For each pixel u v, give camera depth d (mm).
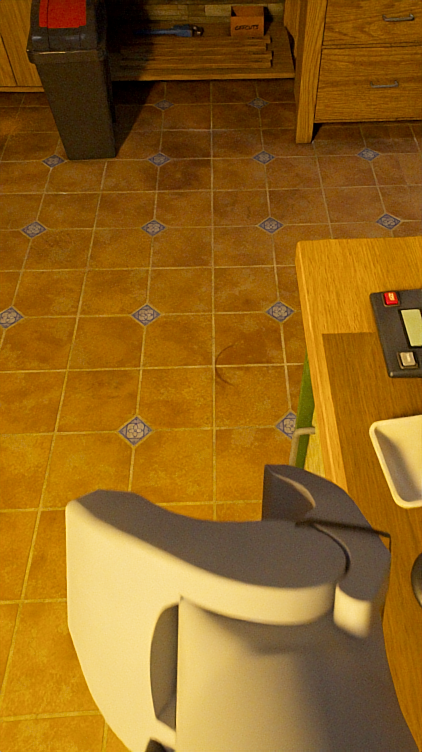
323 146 2480
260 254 2056
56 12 2105
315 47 2188
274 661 149
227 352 1773
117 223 2164
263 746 126
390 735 134
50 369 1734
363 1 2079
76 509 224
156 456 1547
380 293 634
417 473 513
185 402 1656
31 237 2112
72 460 1541
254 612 165
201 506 1457
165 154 2447
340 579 173
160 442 1574
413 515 489
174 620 196
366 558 181
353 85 2308
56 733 1164
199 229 2142
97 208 2221
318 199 2252
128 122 2604
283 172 2364
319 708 134
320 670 146
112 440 1579
